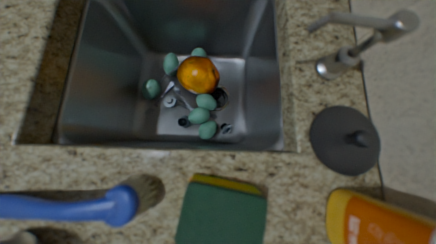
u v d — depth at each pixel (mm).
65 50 197
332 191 150
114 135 291
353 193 133
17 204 115
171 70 381
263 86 273
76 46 214
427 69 123
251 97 353
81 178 144
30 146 149
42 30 175
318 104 168
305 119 164
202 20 308
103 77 266
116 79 302
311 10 193
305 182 151
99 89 258
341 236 124
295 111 167
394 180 142
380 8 159
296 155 156
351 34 188
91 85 241
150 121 395
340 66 152
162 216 140
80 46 219
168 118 399
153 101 406
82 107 226
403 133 136
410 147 131
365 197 123
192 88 340
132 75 360
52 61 182
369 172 155
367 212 111
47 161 146
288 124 180
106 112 277
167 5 276
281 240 140
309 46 182
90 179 144
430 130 120
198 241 109
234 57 431
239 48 395
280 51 209
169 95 387
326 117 154
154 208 141
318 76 175
